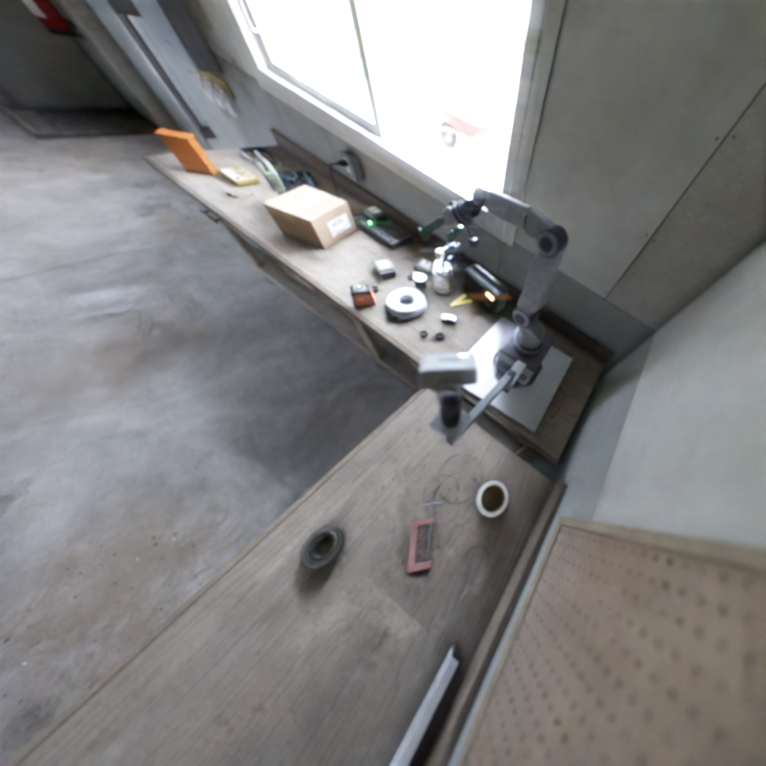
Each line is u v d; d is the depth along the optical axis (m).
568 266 1.060
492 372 1.065
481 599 0.674
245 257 2.019
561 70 0.668
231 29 1.192
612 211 0.829
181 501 1.180
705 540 0.272
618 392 0.972
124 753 0.439
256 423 1.427
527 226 0.601
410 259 1.342
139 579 1.027
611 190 0.790
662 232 0.791
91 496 1.114
